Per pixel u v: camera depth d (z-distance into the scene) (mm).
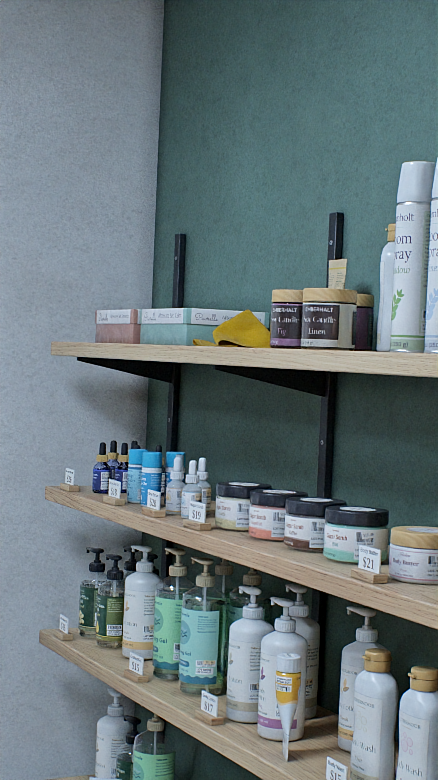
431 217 1731
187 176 2847
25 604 2894
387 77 2198
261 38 2577
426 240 1776
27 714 2907
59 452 2913
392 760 1827
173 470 2512
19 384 2867
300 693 2074
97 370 2943
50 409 2900
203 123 2787
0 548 2865
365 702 1831
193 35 2839
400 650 2125
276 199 2510
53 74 2870
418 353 1659
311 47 2412
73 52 2888
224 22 2715
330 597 2309
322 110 2374
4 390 2853
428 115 2096
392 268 1985
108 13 2918
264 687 2076
